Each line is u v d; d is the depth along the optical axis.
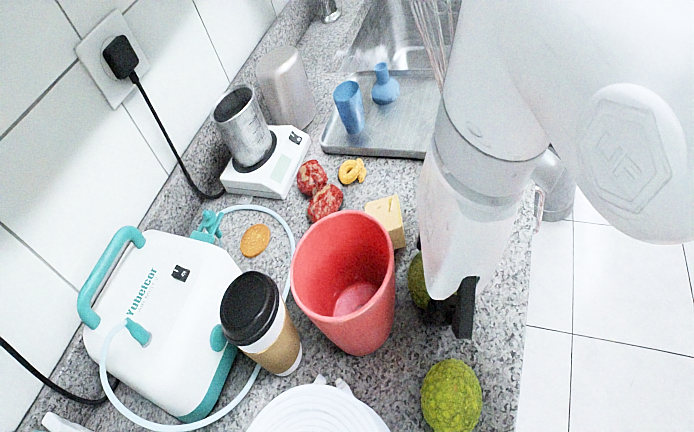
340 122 0.640
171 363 0.360
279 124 0.657
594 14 0.119
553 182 0.215
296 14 0.848
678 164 0.103
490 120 0.195
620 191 0.123
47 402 0.415
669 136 0.103
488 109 0.191
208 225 0.484
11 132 0.376
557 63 0.136
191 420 0.398
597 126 0.124
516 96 0.177
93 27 0.449
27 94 0.387
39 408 0.407
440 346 0.387
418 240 0.407
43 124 0.405
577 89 0.130
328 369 0.411
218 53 0.662
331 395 0.335
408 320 0.415
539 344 1.201
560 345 1.175
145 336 0.370
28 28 0.382
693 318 1.074
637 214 0.120
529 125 0.188
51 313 0.429
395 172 0.544
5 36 0.364
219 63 0.667
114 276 0.452
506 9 0.153
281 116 0.643
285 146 0.611
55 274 0.431
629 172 0.117
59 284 0.436
